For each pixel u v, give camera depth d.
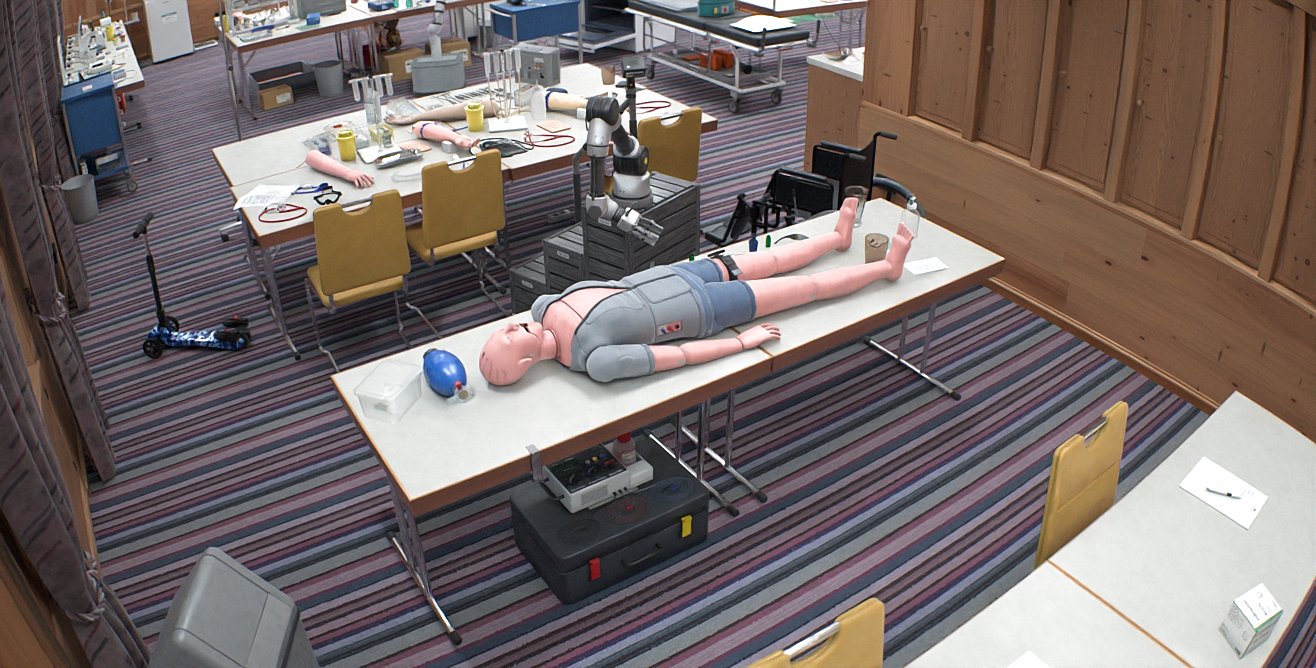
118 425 4.095
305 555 3.388
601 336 2.996
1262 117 3.272
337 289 4.072
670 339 3.198
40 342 3.559
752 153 6.845
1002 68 4.544
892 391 4.223
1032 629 2.068
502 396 2.996
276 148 5.145
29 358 3.221
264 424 4.110
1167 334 4.057
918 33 4.951
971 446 3.850
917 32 4.943
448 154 4.904
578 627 3.092
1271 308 3.459
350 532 3.503
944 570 3.239
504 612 3.154
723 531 3.482
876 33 5.174
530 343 2.982
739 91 7.471
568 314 3.062
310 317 4.939
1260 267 3.467
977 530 3.407
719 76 7.689
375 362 3.183
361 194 4.479
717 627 3.074
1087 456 2.409
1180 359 4.019
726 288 3.237
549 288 4.332
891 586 3.192
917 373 4.305
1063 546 2.492
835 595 3.173
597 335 2.994
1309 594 2.792
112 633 2.167
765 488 3.685
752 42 7.079
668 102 5.541
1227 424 2.690
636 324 3.064
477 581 3.284
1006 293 4.922
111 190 6.800
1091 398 4.100
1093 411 4.012
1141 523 2.344
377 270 4.126
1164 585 2.127
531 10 7.268
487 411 2.928
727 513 3.568
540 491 3.347
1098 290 4.376
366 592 3.230
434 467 2.694
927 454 3.821
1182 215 3.854
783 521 3.516
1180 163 3.775
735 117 7.564
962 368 4.362
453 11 10.049
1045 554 2.439
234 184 4.695
